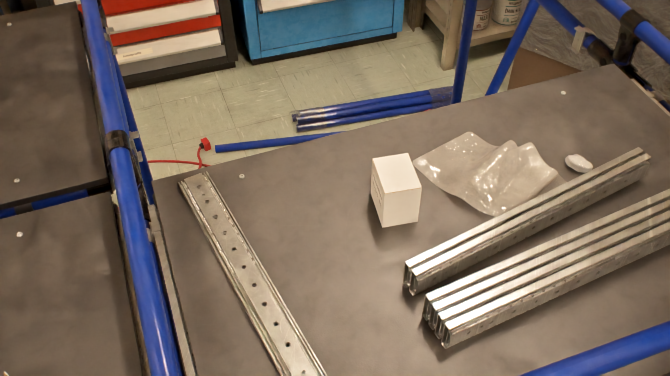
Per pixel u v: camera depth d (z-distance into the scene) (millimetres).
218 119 2431
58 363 788
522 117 1068
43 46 1219
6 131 1065
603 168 927
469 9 1645
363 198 957
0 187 982
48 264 886
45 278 871
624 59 1163
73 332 816
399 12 2628
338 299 843
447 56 2553
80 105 1105
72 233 921
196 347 800
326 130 2382
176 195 966
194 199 947
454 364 780
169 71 2522
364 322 820
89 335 813
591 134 1039
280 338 792
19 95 1125
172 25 2392
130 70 2470
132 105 2491
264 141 2309
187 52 2490
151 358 706
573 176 979
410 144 1030
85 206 954
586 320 816
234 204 953
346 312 830
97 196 967
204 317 828
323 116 2362
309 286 857
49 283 865
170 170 2260
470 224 921
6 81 1152
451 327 762
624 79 1129
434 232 913
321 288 854
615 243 844
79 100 1114
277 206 949
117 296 851
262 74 2605
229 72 2616
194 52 2499
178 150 2325
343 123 2385
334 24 2582
